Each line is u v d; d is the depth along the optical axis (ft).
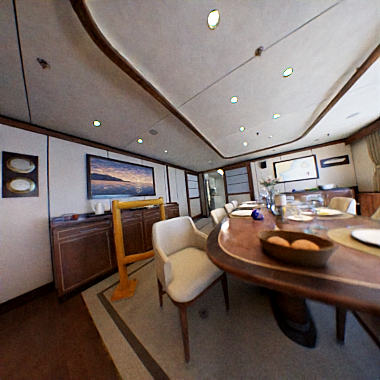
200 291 2.006
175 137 6.163
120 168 6.549
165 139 6.257
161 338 2.233
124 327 2.489
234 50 2.419
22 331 2.400
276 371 1.599
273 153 10.472
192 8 1.754
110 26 1.845
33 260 3.482
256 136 6.828
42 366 1.808
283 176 10.282
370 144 6.260
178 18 1.857
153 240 2.813
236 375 1.617
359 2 1.727
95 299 3.334
